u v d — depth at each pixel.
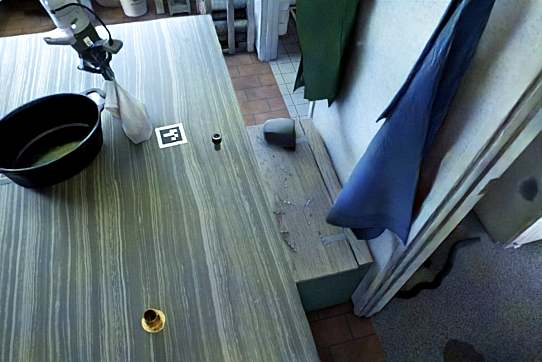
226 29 2.593
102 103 1.224
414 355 1.681
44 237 1.031
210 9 2.430
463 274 1.904
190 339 0.909
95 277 0.979
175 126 1.273
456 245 1.952
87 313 0.929
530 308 1.825
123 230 1.056
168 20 1.591
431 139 0.952
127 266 1.000
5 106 1.282
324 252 1.437
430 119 0.905
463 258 1.953
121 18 2.903
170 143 1.232
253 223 1.090
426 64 0.789
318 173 1.637
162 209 1.099
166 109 1.313
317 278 1.392
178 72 1.419
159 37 1.526
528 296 1.858
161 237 1.051
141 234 1.052
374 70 1.212
